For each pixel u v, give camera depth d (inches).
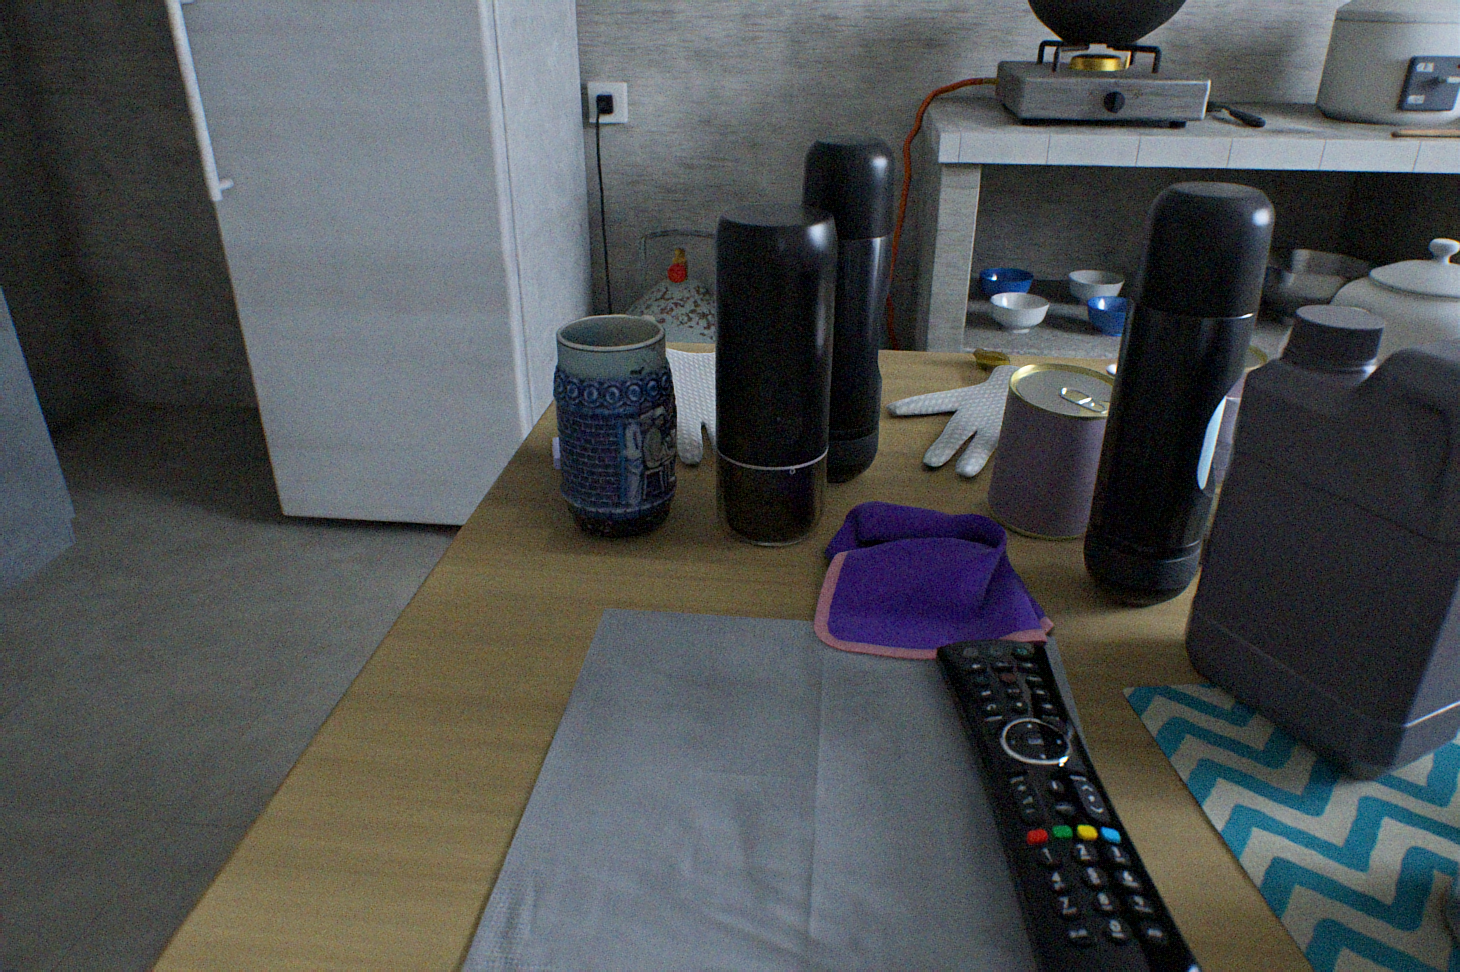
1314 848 16.86
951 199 72.46
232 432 103.78
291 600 76.22
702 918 15.60
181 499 90.66
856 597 23.18
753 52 88.71
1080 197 91.19
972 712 18.90
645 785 18.14
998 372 35.85
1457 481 15.41
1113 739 19.33
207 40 68.05
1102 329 80.01
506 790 18.08
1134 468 21.52
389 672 21.10
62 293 103.35
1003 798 16.90
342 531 85.59
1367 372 17.67
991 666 19.97
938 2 85.45
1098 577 23.12
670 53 89.47
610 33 89.26
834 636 22.12
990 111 80.03
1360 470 16.73
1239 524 19.14
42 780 59.25
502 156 70.11
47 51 95.18
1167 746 19.09
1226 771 18.50
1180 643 22.09
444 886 16.18
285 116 69.76
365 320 75.89
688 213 95.56
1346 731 17.90
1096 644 22.05
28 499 77.75
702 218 95.62
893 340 90.47
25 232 98.28
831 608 23.06
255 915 15.67
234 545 83.46
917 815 17.51
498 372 76.62
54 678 67.76
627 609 23.20
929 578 22.74
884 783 18.20
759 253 22.27
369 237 72.98
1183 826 17.36
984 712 18.79
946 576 22.66
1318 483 17.46
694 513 27.31
